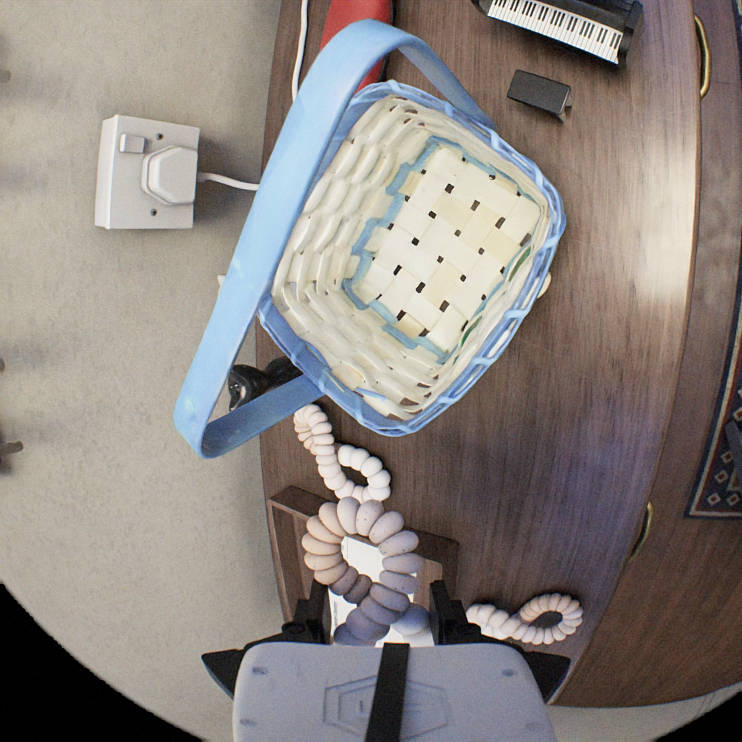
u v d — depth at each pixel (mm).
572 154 340
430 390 316
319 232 336
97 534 300
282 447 470
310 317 332
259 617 498
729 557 903
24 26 228
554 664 126
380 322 377
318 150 149
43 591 198
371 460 404
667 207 311
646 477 316
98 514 308
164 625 341
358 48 145
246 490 502
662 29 305
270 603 523
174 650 338
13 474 228
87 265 324
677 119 305
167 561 375
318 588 179
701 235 984
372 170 340
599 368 334
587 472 337
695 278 992
